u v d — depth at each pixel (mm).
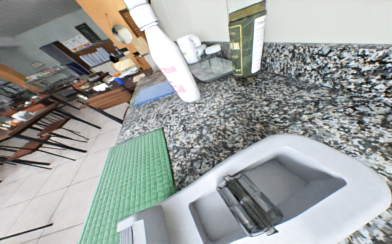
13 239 1011
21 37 4388
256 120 184
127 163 194
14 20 3398
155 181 154
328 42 174
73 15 4287
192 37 459
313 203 55
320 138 135
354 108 150
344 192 53
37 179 1557
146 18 157
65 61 5630
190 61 566
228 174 81
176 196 101
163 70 219
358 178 55
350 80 161
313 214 51
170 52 185
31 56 4874
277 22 223
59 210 1093
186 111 263
